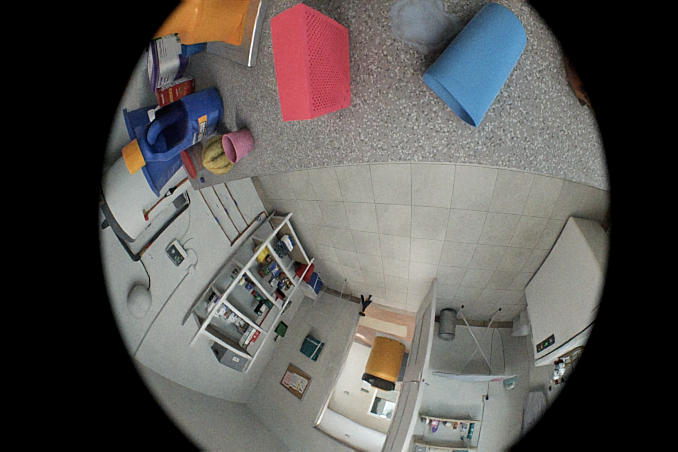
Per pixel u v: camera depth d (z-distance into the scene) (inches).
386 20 4.27
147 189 18.94
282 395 62.12
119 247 15.71
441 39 3.99
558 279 24.75
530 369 35.28
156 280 29.15
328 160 9.69
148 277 26.09
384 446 36.29
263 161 12.13
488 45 2.35
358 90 6.64
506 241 40.49
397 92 6.07
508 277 47.21
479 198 38.40
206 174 19.80
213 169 11.38
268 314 83.32
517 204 32.96
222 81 8.58
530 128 4.02
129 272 18.69
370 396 144.68
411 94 5.89
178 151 8.63
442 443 31.21
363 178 51.37
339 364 75.15
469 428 30.37
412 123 6.63
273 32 3.18
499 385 40.50
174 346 30.08
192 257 45.01
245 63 6.67
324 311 103.91
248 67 7.38
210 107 8.86
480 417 33.52
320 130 8.67
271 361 78.85
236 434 26.66
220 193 56.84
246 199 70.16
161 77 5.93
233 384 52.13
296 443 40.57
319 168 55.95
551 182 23.83
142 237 25.12
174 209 37.69
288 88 4.31
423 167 41.34
